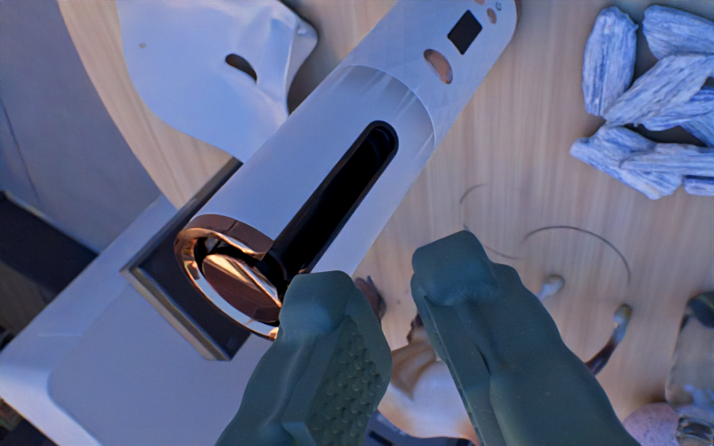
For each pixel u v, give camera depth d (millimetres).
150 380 1130
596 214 382
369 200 219
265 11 397
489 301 129
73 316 1174
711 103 286
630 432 448
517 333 119
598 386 103
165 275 424
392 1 352
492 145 386
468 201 429
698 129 308
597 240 395
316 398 122
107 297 1140
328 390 126
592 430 97
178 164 588
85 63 551
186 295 431
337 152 217
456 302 129
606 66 307
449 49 265
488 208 424
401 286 540
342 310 139
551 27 316
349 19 376
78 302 1232
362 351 143
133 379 1109
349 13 373
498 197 413
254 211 197
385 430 2361
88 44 529
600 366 397
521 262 444
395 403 404
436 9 275
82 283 1354
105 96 571
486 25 285
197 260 221
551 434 99
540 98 347
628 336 440
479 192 418
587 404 100
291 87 441
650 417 443
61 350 1068
